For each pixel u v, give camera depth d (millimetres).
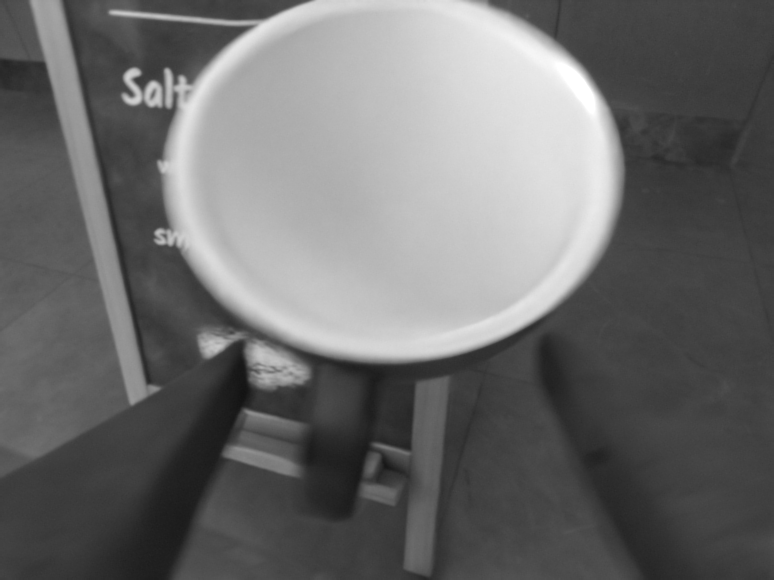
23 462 216
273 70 133
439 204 167
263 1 546
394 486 740
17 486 72
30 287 1494
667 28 1651
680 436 79
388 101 157
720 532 61
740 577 55
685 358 1179
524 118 140
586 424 93
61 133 2356
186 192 108
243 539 912
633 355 1193
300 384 764
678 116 1796
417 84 152
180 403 94
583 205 113
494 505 938
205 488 93
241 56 123
